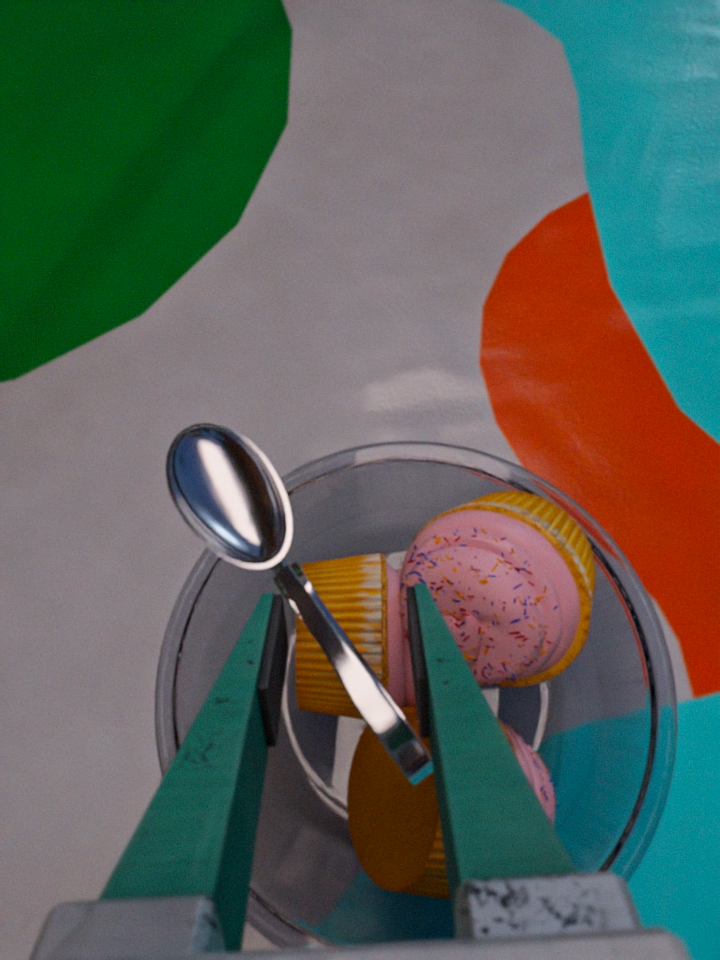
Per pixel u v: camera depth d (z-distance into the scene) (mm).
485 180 361
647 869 256
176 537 315
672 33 380
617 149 359
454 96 381
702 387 313
